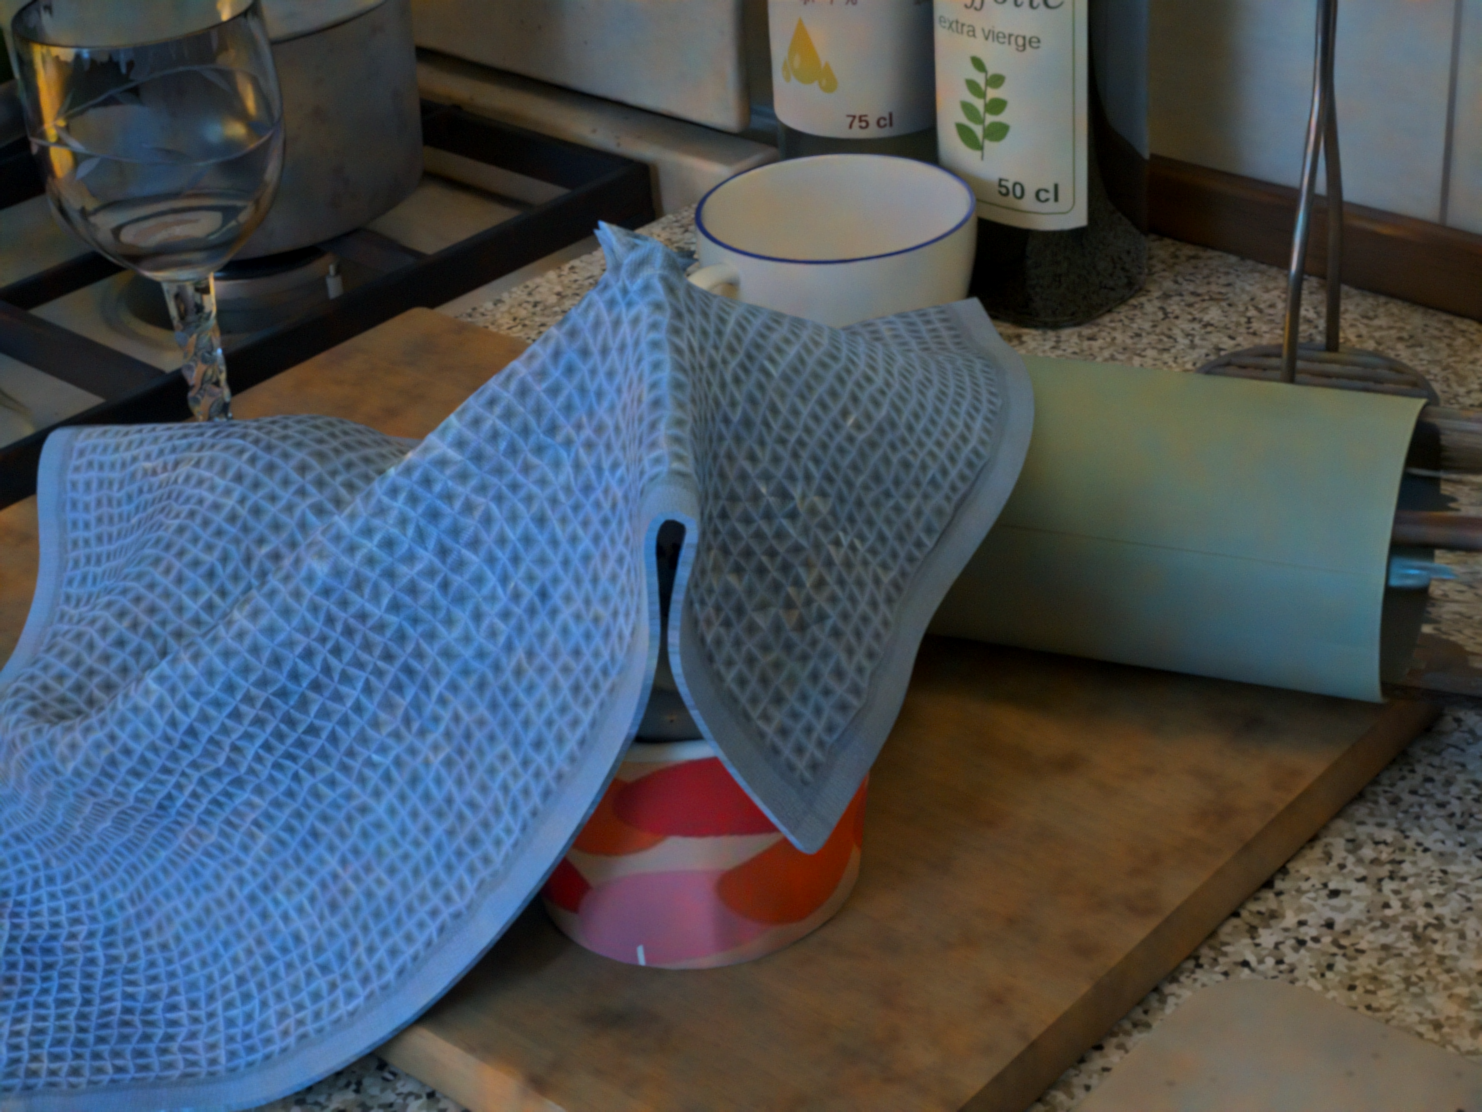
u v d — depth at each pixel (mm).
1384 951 613
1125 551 643
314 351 971
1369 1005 597
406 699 572
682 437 511
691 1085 559
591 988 589
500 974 595
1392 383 861
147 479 676
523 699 557
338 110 1001
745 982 587
